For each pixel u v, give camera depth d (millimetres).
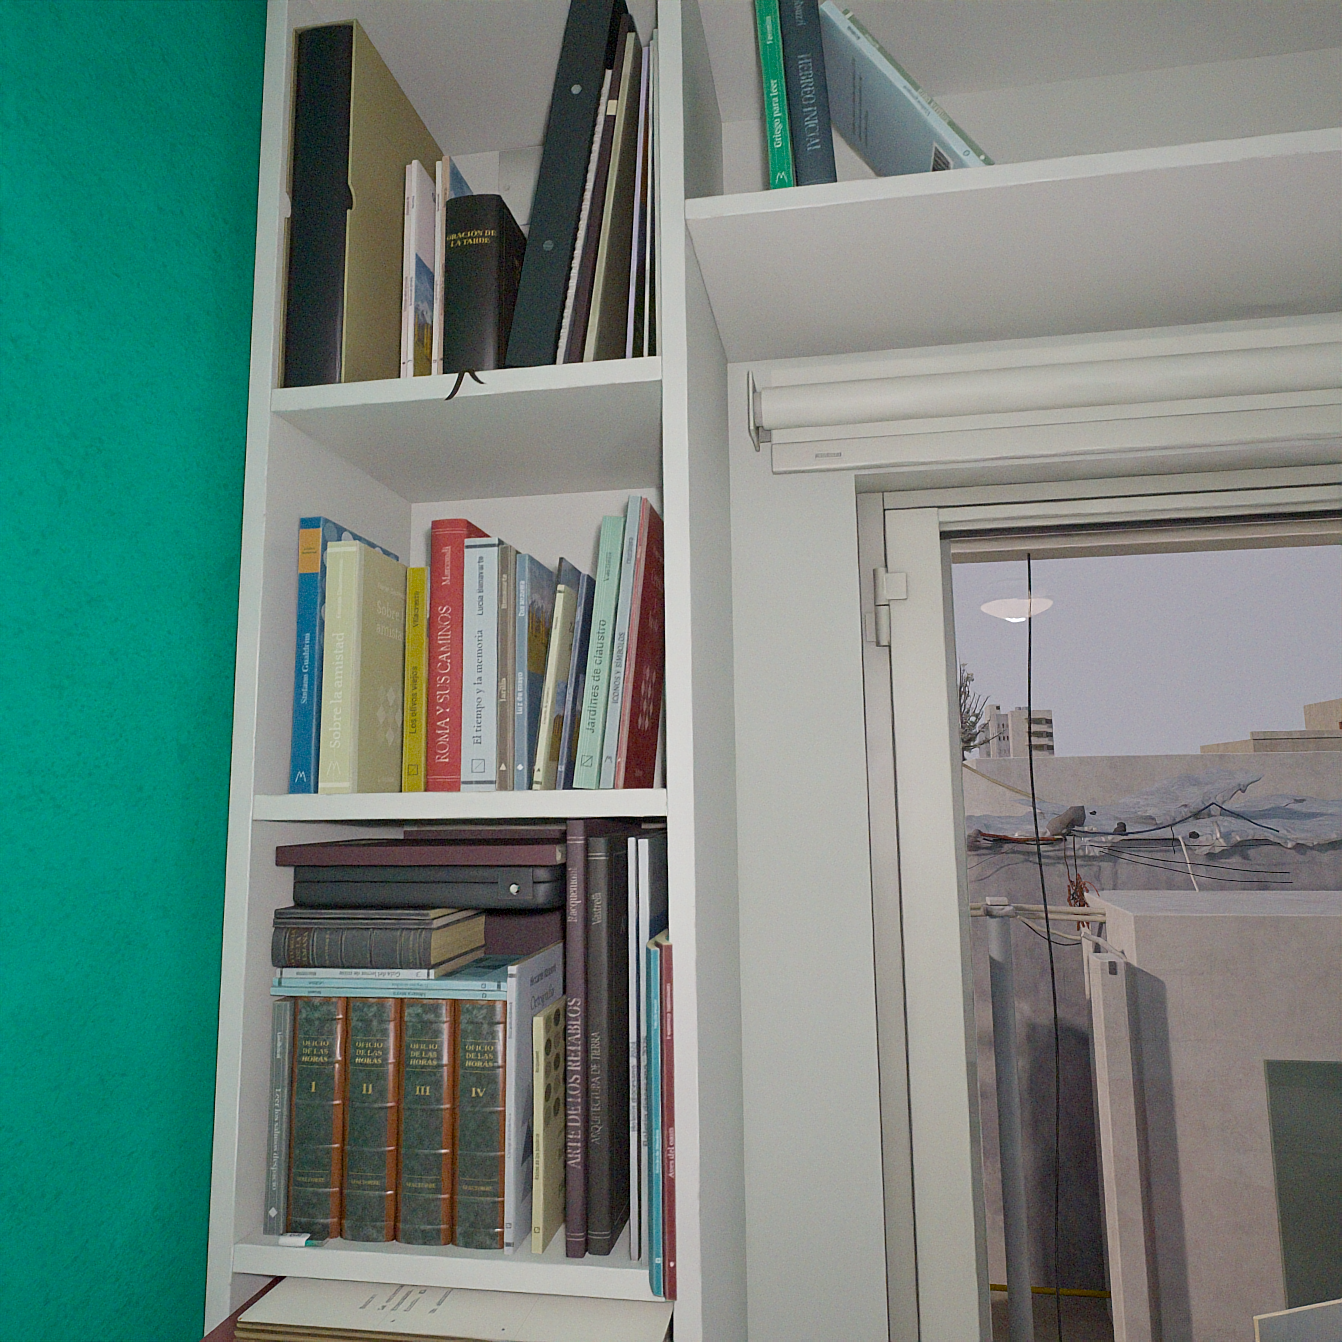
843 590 1017
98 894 694
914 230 817
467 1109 747
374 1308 713
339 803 779
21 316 647
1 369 630
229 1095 761
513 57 1001
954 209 788
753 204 789
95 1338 677
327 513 923
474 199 831
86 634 692
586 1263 708
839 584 1018
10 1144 615
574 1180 722
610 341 844
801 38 816
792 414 988
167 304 789
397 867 792
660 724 1025
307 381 841
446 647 798
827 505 1031
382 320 911
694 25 900
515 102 1066
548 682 776
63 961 661
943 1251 966
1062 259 865
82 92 707
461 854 763
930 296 926
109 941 703
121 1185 705
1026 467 1016
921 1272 967
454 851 765
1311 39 992
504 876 773
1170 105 1024
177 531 791
